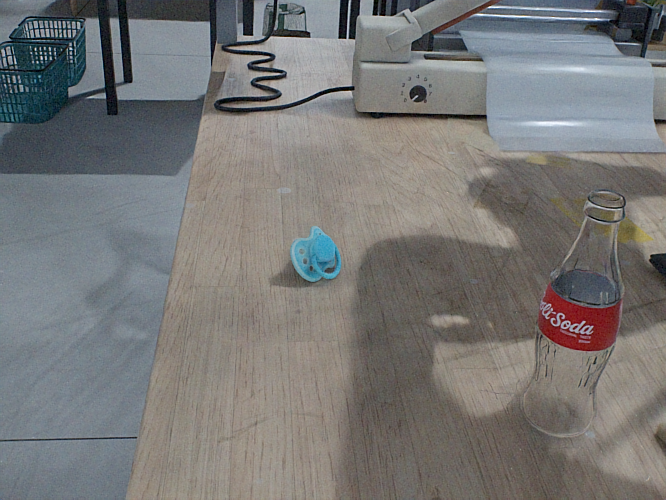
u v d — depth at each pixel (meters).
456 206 0.840
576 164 0.965
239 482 0.480
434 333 0.631
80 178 2.857
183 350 0.591
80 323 2.076
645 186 0.918
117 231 2.527
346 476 0.489
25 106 3.461
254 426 0.524
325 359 0.592
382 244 0.756
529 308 0.672
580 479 0.499
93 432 1.725
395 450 0.512
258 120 1.033
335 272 0.694
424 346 0.614
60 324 2.067
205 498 0.467
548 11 1.176
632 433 0.540
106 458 1.659
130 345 2.006
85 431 1.726
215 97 1.103
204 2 5.483
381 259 0.730
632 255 0.767
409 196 0.855
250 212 0.798
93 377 1.887
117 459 1.659
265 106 1.062
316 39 1.414
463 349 0.614
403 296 0.676
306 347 0.604
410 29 1.015
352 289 0.681
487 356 0.608
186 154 3.110
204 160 0.907
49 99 3.307
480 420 0.543
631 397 0.575
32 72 3.177
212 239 0.744
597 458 0.517
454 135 1.028
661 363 0.614
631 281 0.723
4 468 1.618
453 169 0.928
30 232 2.487
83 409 1.787
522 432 0.534
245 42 1.349
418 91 1.034
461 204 0.845
